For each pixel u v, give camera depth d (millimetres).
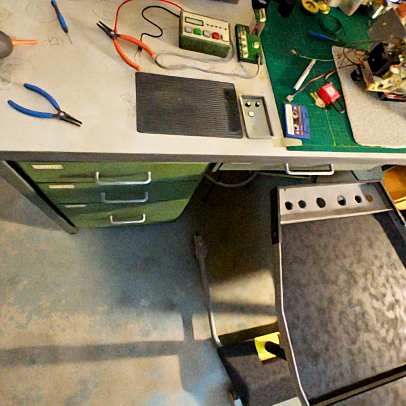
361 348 642
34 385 1018
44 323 1088
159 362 1152
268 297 1374
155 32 622
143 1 643
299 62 720
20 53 514
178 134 547
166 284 1262
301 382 580
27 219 1193
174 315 1228
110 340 1130
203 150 554
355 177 1380
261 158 601
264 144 602
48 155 479
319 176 1659
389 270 738
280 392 1133
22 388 1006
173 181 743
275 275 642
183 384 1150
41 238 1184
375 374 631
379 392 620
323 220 732
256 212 1515
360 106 718
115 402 1068
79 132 495
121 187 737
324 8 820
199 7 689
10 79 493
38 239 1179
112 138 509
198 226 1396
